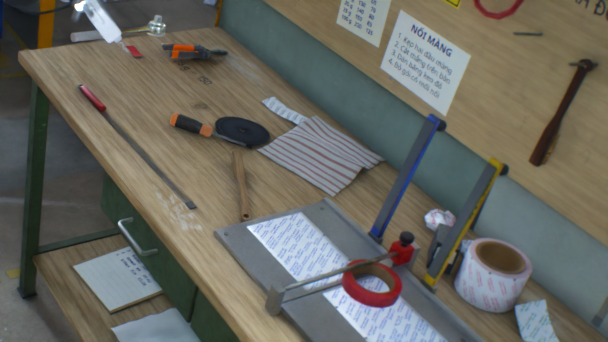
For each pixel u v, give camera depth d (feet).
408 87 6.033
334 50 6.661
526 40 5.120
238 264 5.178
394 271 5.255
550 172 5.130
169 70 7.228
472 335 4.807
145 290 8.056
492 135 5.462
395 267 5.290
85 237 8.627
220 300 4.888
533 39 5.077
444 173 5.952
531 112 5.176
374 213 5.827
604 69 4.713
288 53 7.274
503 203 5.549
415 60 5.931
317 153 6.315
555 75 4.988
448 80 5.701
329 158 6.264
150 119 6.499
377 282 5.140
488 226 5.690
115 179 5.870
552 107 5.042
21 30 12.966
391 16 6.063
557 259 5.259
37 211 7.993
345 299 4.970
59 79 6.843
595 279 5.051
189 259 5.157
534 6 5.033
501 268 5.256
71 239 8.572
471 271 5.076
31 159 7.630
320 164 6.238
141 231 5.811
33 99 7.319
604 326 5.051
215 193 5.781
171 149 6.178
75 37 5.696
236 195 5.794
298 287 5.009
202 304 5.223
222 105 6.832
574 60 4.864
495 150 5.461
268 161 6.212
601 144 4.806
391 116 6.315
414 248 5.198
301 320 4.774
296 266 5.169
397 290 4.980
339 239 5.458
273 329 4.741
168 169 5.953
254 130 6.522
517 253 5.149
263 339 4.665
